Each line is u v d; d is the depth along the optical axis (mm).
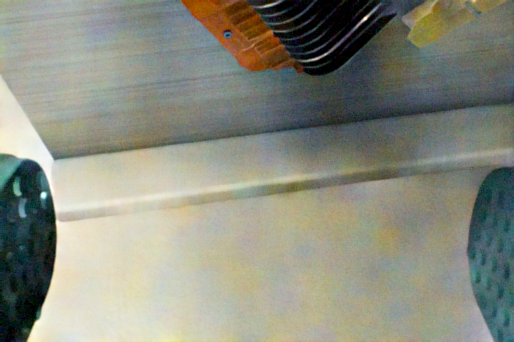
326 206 291
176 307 267
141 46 225
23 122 315
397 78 270
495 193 96
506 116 298
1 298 83
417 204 292
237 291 270
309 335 261
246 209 290
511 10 239
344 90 272
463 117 298
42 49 218
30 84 235
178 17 215
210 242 282
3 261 85
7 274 86
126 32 217
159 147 289
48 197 101
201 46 231
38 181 97
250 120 283
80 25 211
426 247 281
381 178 293
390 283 272
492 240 98
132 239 282
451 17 218
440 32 226
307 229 285
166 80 246
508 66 275
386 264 277
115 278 273
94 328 262
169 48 229
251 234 284
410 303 268
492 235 98
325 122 295
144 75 241
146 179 280
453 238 283
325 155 287
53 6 201
